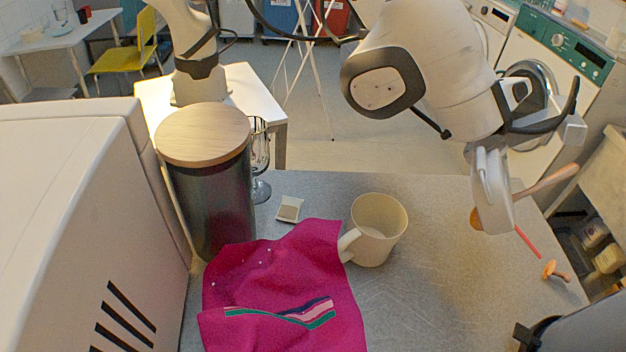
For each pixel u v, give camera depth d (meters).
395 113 0.354
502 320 0.394
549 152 1.239
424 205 0.546
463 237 0.501
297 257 0.406
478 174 0.292
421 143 2.224
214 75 0.754
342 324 0.340
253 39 3.345
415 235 0.495
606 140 1.036
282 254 0.391
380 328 0.379
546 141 1.244
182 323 0.351
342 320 0.344
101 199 0.178
